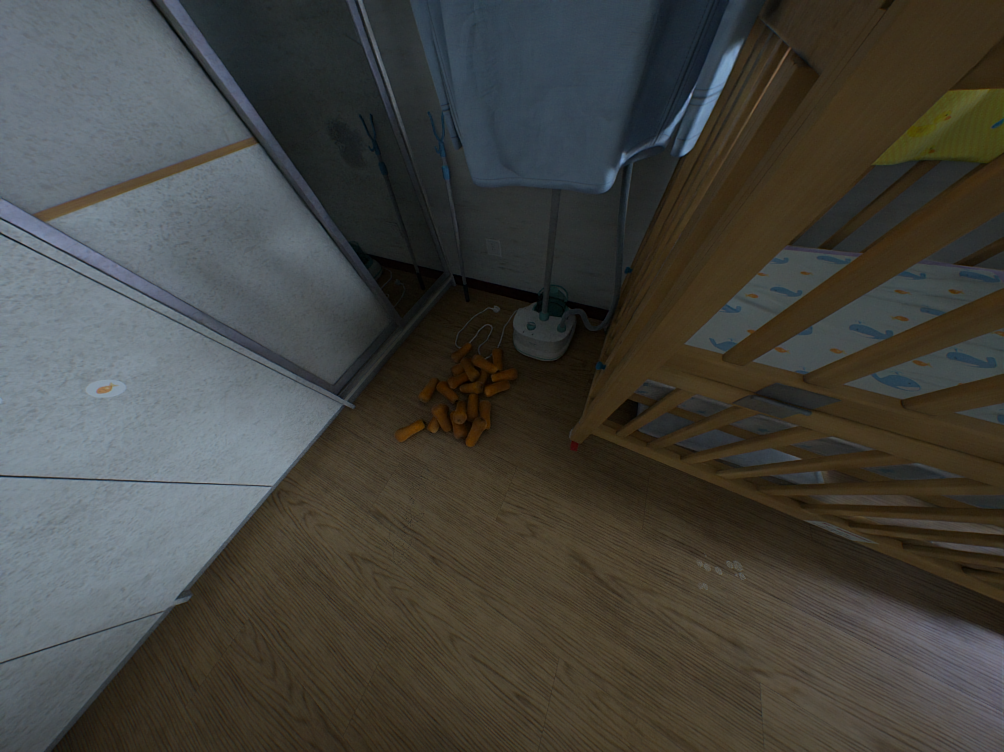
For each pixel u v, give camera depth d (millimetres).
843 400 246
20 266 361
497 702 553
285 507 841
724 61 272
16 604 451
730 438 694
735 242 171
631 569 655
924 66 97
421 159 913
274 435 776
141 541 576
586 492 768
